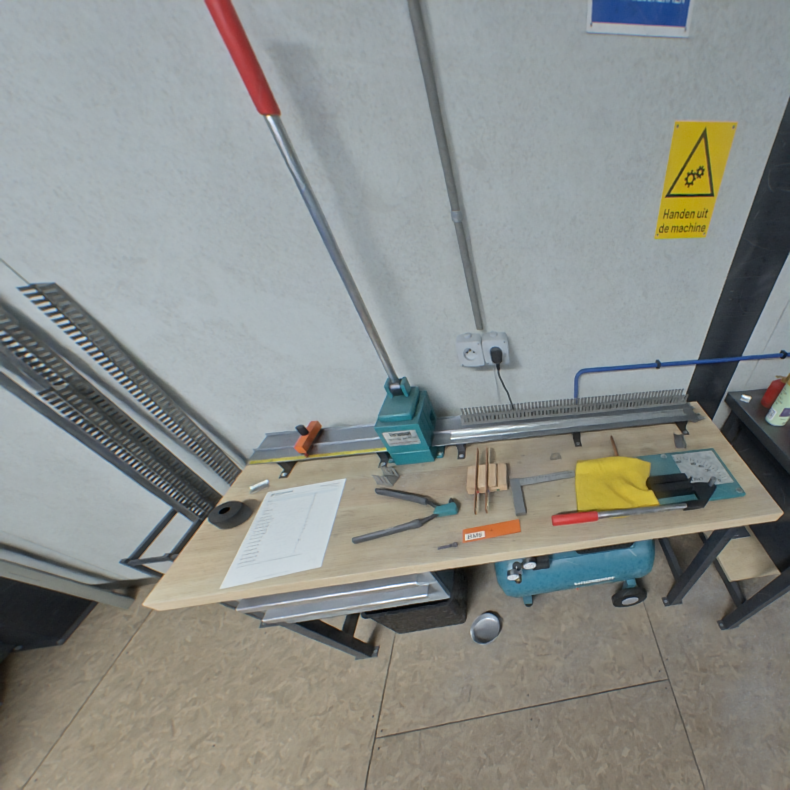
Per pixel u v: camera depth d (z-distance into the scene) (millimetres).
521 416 1023
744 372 1169
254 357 854
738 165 717
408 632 1398
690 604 1500
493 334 884
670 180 716
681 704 1233
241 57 446
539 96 594
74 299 703
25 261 646
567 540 765
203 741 1150
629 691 1261
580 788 1072
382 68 542
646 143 666
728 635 1407
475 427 973
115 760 1114
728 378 1173
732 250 849
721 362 1113
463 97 580
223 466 998
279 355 861
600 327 950
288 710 1214
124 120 539
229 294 742
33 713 1203
